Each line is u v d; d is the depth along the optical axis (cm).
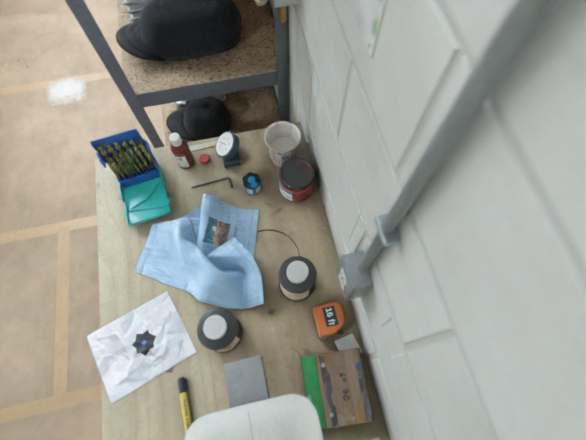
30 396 168.2
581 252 22.7
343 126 68.4
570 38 20.6
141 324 92.2
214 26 108.3
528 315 28.7
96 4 260.9
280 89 122.3
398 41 40.4
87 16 87.2
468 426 43.0
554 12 21.3
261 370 77.2
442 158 34.2
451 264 38.8
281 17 88.5
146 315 93.0
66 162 213.5
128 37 112.6
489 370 35.9
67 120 224.4
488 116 28.5
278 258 98.8
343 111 67.2
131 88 108.7
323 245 100.2
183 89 113.6
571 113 21.5
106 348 90.1
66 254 192.9
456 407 45.1
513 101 25.6
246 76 114.5
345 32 56.9
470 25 28.4
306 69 90.4
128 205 103.7
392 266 57.4
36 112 226.4
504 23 22.1
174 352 89.7
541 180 24.6
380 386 81.9
